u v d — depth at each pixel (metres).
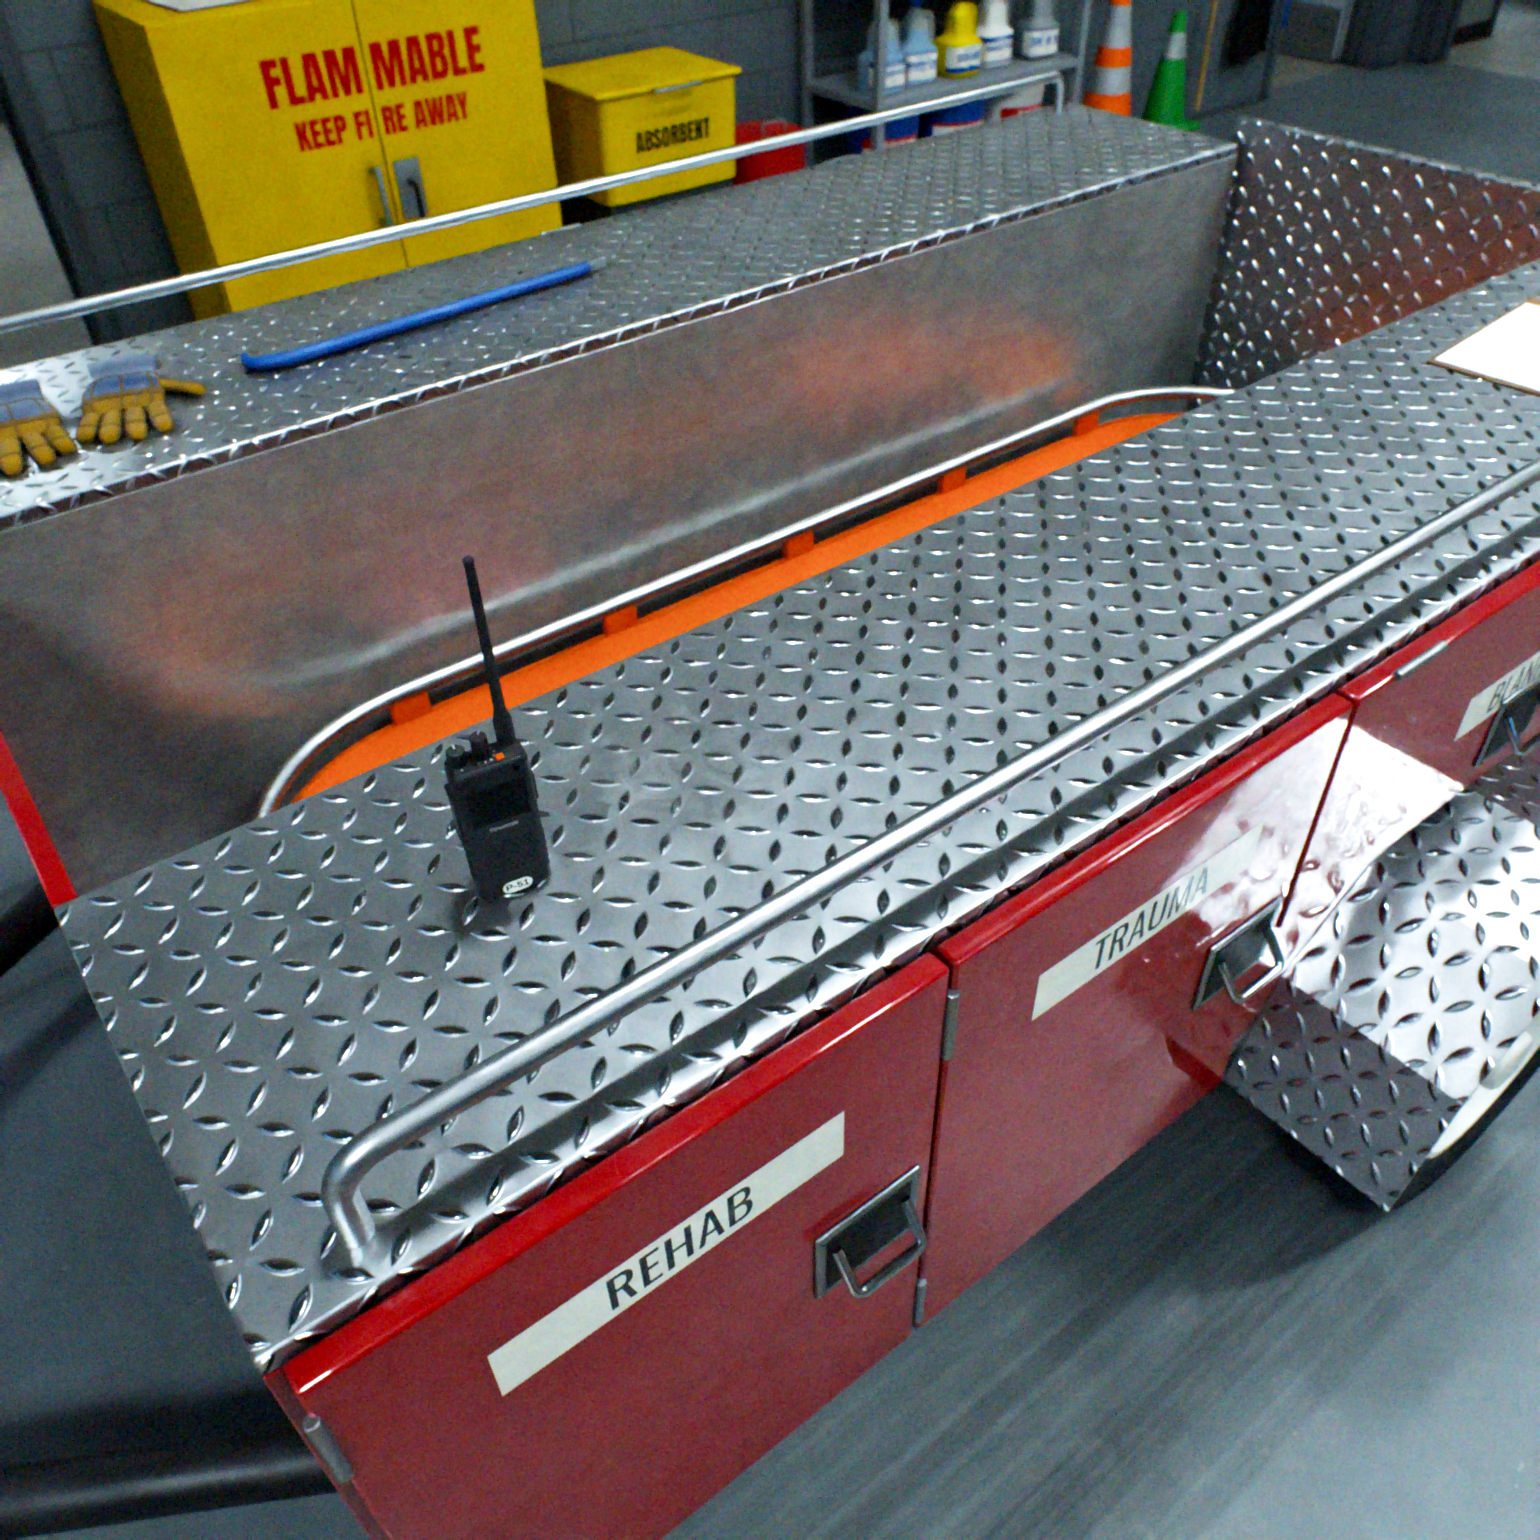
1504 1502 1.565
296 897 0.988
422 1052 0.873
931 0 5.056
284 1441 1.297
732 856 1.012
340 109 3.490
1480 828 1.546
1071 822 1.033
